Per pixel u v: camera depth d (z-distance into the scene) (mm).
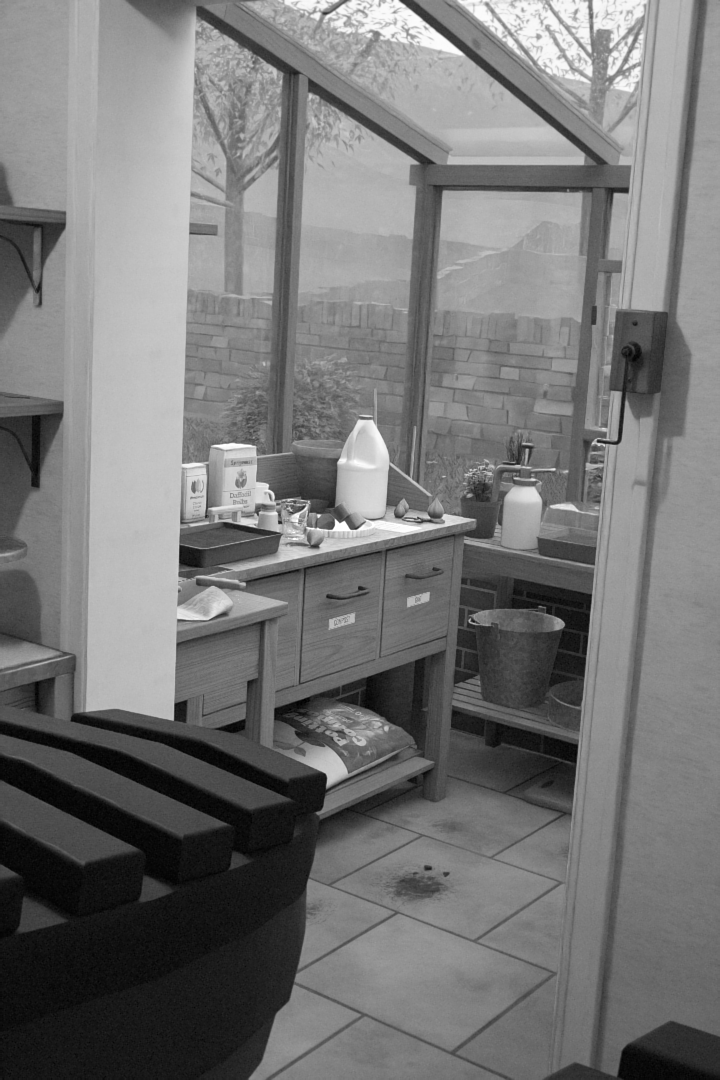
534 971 3233
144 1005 173
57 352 2379
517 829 4054
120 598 2455
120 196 2303
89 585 2389
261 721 2969
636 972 1848
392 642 3880
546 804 4220
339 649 3677
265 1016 204
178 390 2489
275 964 205
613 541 1776
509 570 4056
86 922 163
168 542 2531
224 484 3842
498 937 3389
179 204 2416
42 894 168
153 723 244
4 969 152
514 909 3543
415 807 4177
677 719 1766
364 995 3084
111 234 2301
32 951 155
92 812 193
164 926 173
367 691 4615
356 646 3739
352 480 3954
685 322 1694
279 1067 2790
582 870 1864
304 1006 3024
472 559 4129
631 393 1736
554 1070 1927
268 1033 212
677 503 1730
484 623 4457
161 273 2408
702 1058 136
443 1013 3028
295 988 3097
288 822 205
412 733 4345
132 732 241
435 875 3717
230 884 188
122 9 2242
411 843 3915
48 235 2356
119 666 2481
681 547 1734
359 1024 2964
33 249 2383
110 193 2285
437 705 4170
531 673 4280
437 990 3123
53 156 2325
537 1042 2934
